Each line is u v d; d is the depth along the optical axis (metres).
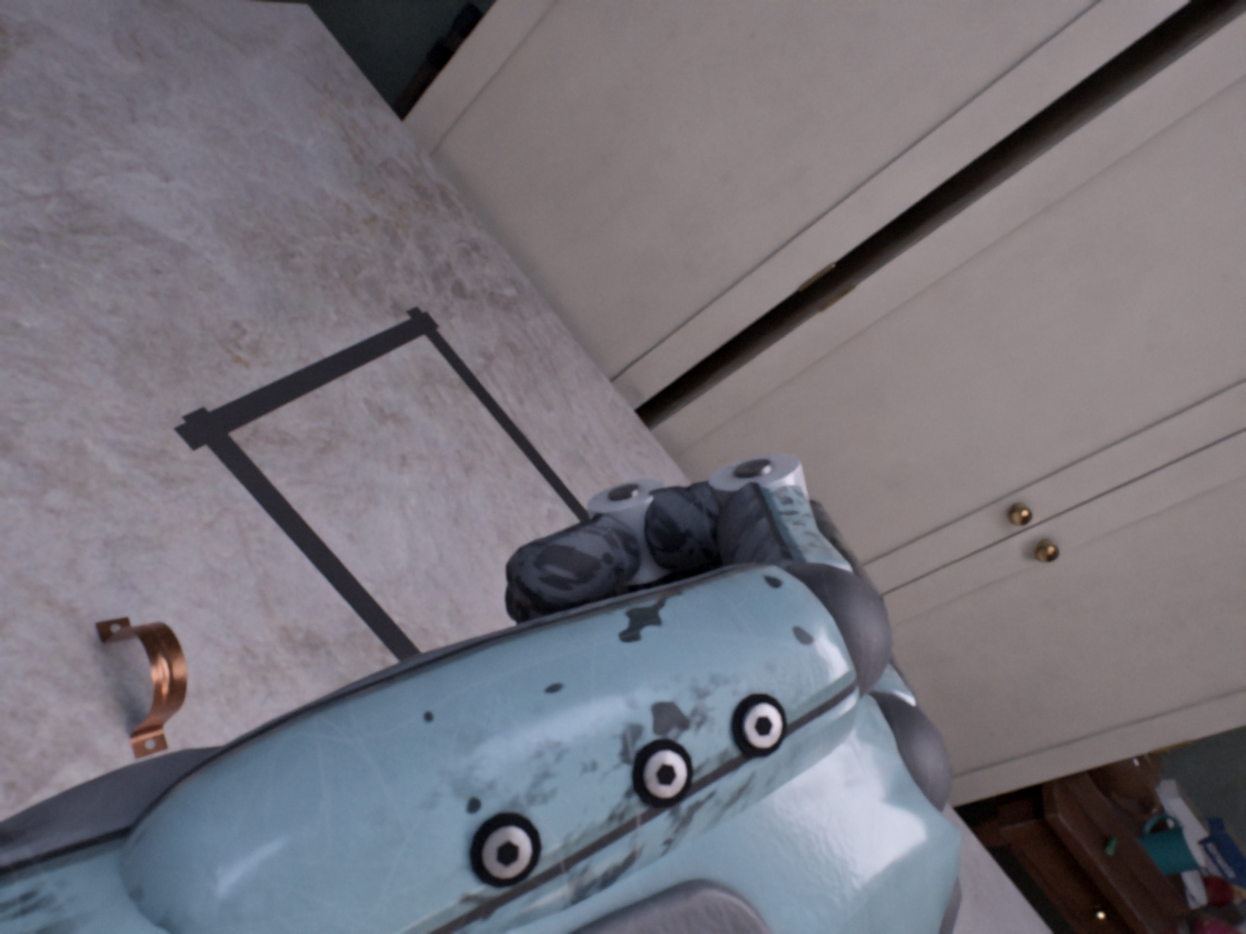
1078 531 1.228
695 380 1.538
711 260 1.219
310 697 0.577
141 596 0.529
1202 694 1.286
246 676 0.552
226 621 0.560
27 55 0.667
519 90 1.202
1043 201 1.050
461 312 0.919
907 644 1.428
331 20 1.767
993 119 1.012
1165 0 0.907
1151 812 1.575
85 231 0.627
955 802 1.539
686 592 0.052
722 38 1.080
